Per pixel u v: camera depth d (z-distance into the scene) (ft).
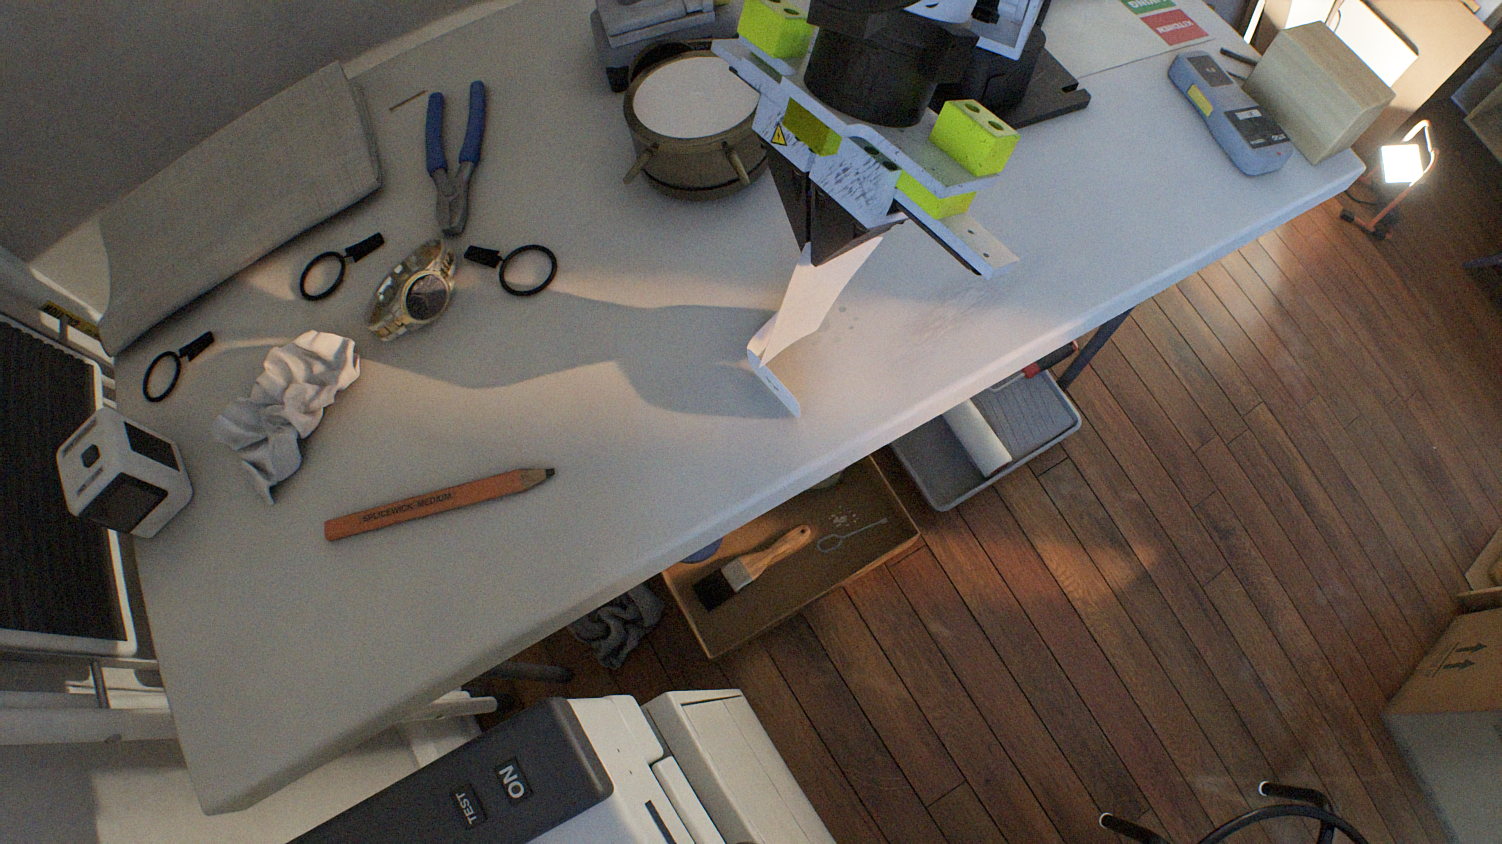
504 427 1.401
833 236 1.064
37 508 1.068
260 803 1.591
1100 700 3.748
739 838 1.536
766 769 2.536
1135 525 4.125
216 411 1.309
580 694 3.420
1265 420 4.509
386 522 1.275
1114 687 3.781
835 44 0.814
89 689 1.151
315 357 1.357
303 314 1.421
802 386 1.516
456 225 1.503
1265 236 5.110
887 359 1.563
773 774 2.647
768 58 0.936
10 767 0.830
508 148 1.647
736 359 1.518
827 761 3.476
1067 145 1.868
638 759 1.317
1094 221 1.781
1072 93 1.900
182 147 1.526
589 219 1.597
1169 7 2.215
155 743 1.298
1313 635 4.030
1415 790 3.748
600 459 1.406
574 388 1.450
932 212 0.906
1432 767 3.571
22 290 1.196
